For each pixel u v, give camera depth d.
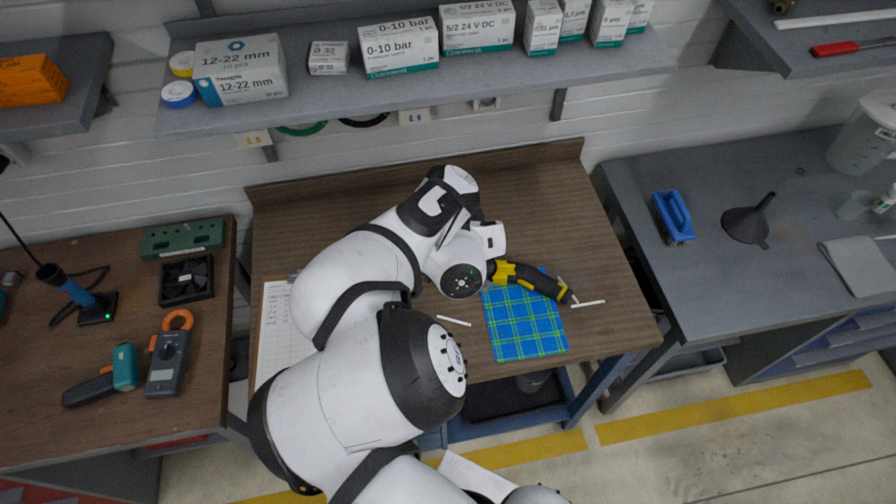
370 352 0.418
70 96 0.783
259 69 0.758
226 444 1.839
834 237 1.307
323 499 1.737
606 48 0.880
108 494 1.484
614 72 0.845
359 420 0.407
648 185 1.407
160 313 1.168
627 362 1.257
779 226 1.327
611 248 1.242
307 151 1.213
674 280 1.237
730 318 1.179
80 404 1.037
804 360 1.673
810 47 0.945
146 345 1.124
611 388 1.771
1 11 0.824
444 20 0.810
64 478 1.320
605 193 1.621
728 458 1.808
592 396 1.495
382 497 0.394
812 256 1.275
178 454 1.821
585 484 1.762
